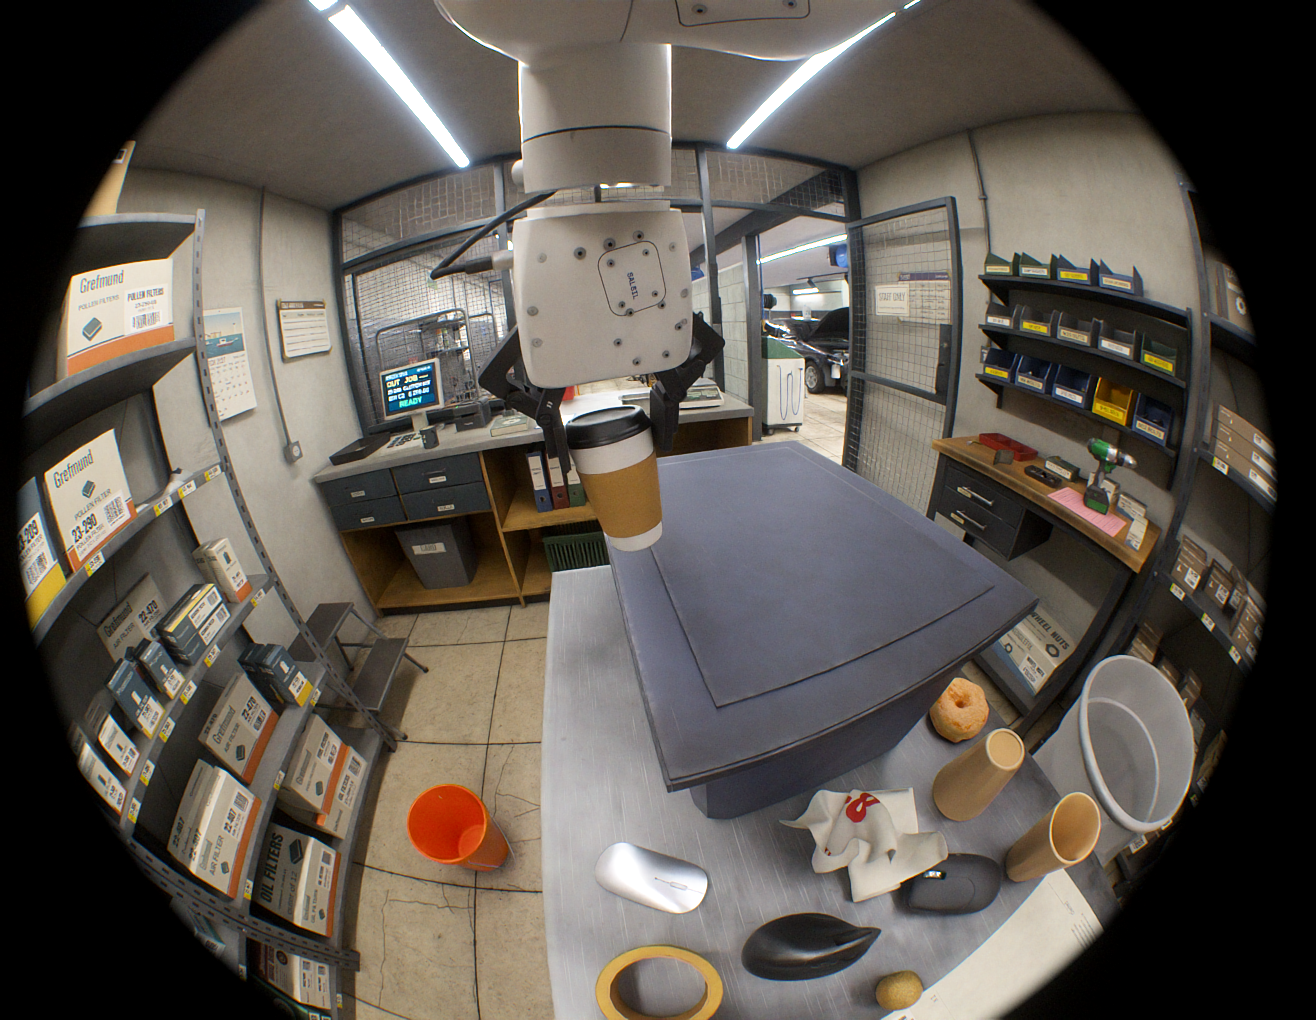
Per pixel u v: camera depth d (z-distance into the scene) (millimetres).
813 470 494
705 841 284
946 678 256
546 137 114
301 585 1293
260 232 818
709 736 182
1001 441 1186
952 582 255
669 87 111
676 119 1307
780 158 1650
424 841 677
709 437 2323
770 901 210
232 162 408
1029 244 819
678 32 59
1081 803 102
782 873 236
